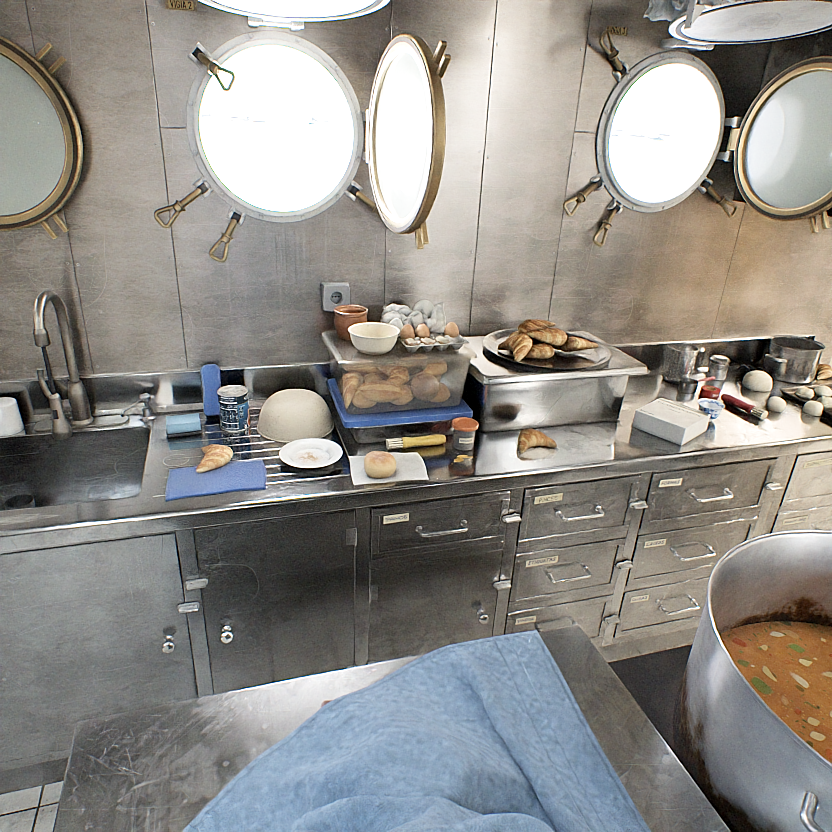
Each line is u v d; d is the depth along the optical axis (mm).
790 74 1872
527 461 1757
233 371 1968
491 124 1894
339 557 1673
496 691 898
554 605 1991
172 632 1622
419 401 1893
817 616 1104
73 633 1541
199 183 1717
